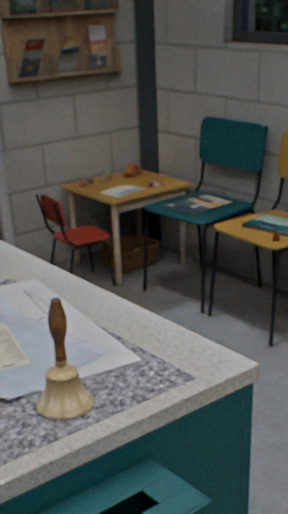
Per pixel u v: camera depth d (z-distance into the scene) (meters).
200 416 1.060
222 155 3.592
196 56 3.643
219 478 1.150
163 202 3.592
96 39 3.774
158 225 4.337
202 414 1.062
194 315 3.493
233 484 1.182
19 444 0.929
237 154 3.523
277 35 3.301
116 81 3.976
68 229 4.127
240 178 3.690
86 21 3.715
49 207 3.622
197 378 1.071
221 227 3.217
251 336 3.277
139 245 4.228
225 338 3.265
